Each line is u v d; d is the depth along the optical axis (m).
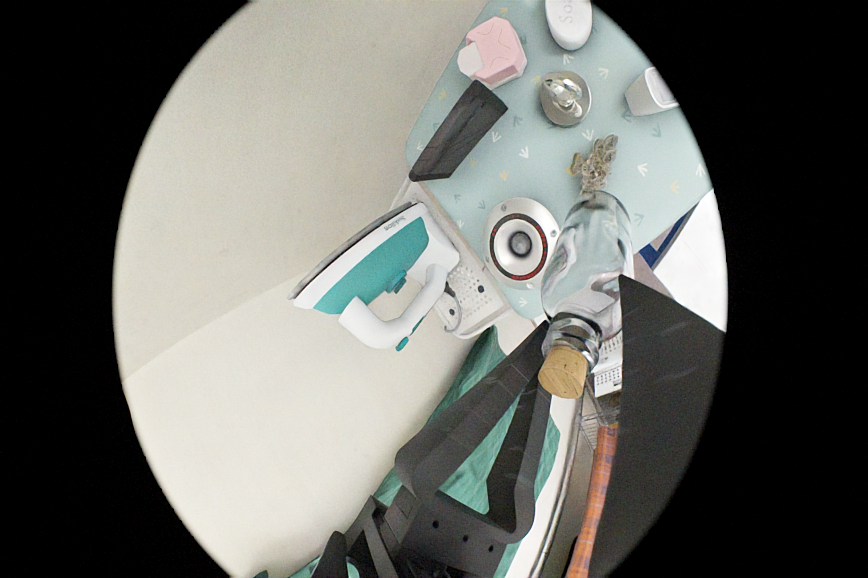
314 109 0.210
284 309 0.436
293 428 0.351
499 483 0.063
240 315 0.376
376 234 0.306
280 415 0.348
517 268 0.241
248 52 0.106
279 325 0.417
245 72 0.119
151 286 0.169
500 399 0.065
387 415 0.462
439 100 0.272
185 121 0.104
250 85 0.133
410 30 0.189
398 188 0.509
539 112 0.202
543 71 0.175
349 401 0.433
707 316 0.165
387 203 0.531
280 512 0.267
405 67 0.237
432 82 0.290
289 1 0.091
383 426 0.446
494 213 0.236
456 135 0.221
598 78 0.141
